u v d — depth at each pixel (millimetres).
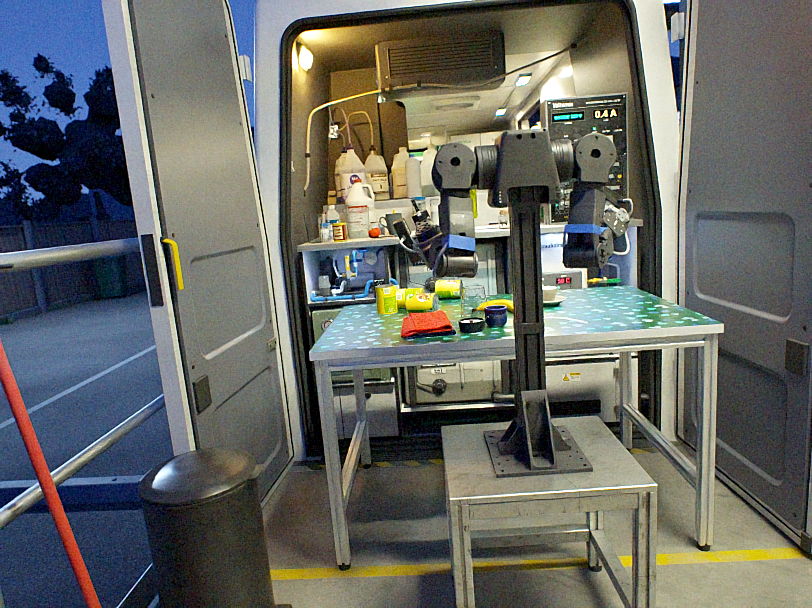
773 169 1623
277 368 2338
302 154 2722
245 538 1396
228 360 1895
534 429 1351
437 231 1437
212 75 1889
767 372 1743
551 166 1219
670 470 2192
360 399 2371
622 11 2240
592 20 2673
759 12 1622
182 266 1634
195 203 1730
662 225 2339
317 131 3029
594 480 1236
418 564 1746
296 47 2503
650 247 2400
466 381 2709
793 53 1500
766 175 1657
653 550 1225
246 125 2184
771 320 1689
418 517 2010
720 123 1868
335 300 2622
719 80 1852
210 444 1739
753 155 1709
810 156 1472
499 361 2685
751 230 1767
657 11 2190
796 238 1552
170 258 1576
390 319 1980
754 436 1837
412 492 2189
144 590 1615
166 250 1567
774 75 1583
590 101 2388
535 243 1287
